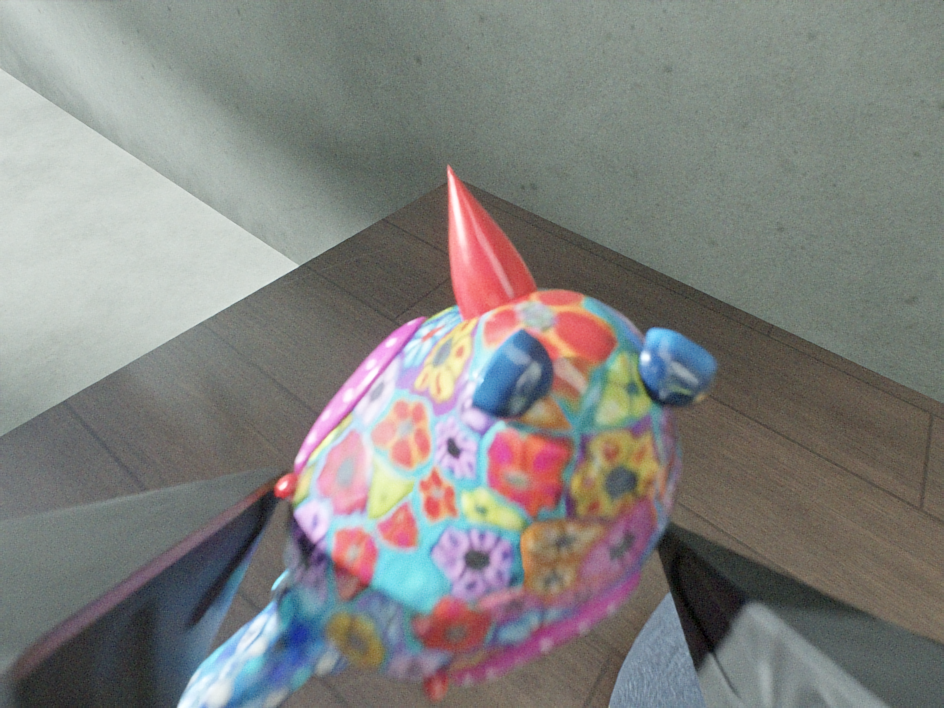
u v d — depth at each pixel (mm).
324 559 74
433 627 70
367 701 282
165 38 1389
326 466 79
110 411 397
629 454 55
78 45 1776
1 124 2141
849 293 673
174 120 1634
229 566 76
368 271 538
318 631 79
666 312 530
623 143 751
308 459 87
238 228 1772
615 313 62
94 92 1925
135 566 53
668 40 641
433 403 63
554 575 65
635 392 55
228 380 426
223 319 474
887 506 393
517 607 68
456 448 59
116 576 50
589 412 53
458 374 60
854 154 588
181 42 1350
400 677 80
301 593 79
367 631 73
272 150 1367
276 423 401
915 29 502
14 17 2009
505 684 293
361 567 71
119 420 392
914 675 54
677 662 251
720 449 417
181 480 362
